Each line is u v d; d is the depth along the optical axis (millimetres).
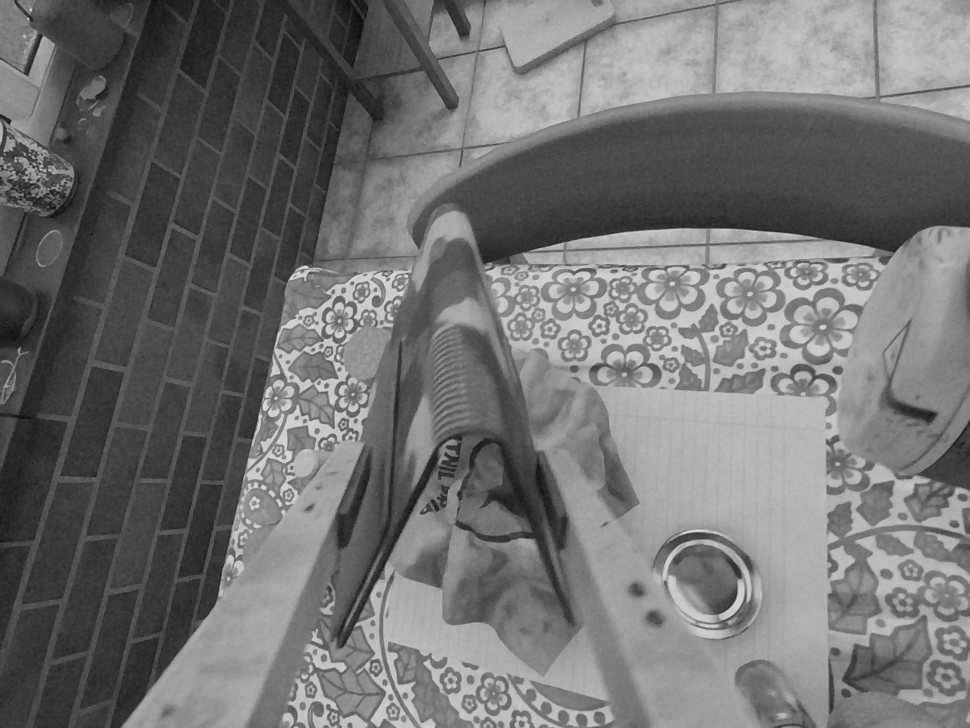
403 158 1497
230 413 1273
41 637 916
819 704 289
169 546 1137
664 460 348
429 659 371
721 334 356
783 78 1162
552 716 335
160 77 1075
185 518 1169
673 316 369
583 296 391
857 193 373
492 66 1465
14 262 951
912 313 158
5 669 868
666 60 1276
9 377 836
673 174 422
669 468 346
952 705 271
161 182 1084
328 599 410
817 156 362
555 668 341
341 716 383
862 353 202
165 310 1106
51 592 926
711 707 65
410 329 159
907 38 1090
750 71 1193
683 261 1140
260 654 67
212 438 1228
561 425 340
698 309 363
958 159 310
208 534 1228
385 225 1459
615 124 381
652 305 374
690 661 72
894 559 294
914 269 168
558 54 1395
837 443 317
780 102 340
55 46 1013
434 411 101
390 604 391
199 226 1171
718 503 331
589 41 1370
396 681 375
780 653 301
